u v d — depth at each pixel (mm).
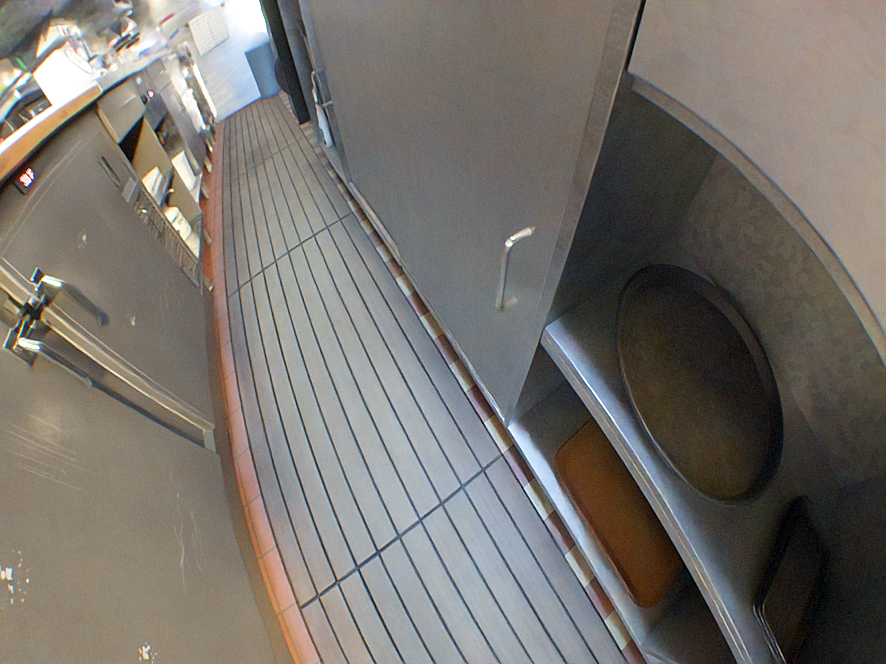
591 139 179
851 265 65
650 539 580
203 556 426
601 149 179
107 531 234
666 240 454
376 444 814
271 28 1063
